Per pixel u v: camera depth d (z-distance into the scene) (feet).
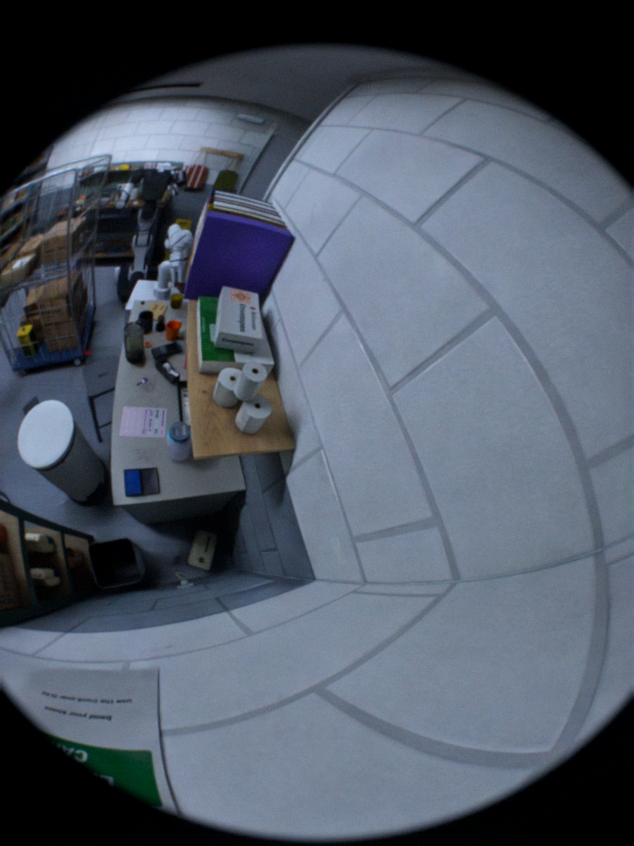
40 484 3.126
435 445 1.142
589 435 0.553
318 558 2.082
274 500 2.747
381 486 1.453
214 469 3.363
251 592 2.230
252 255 2.086
